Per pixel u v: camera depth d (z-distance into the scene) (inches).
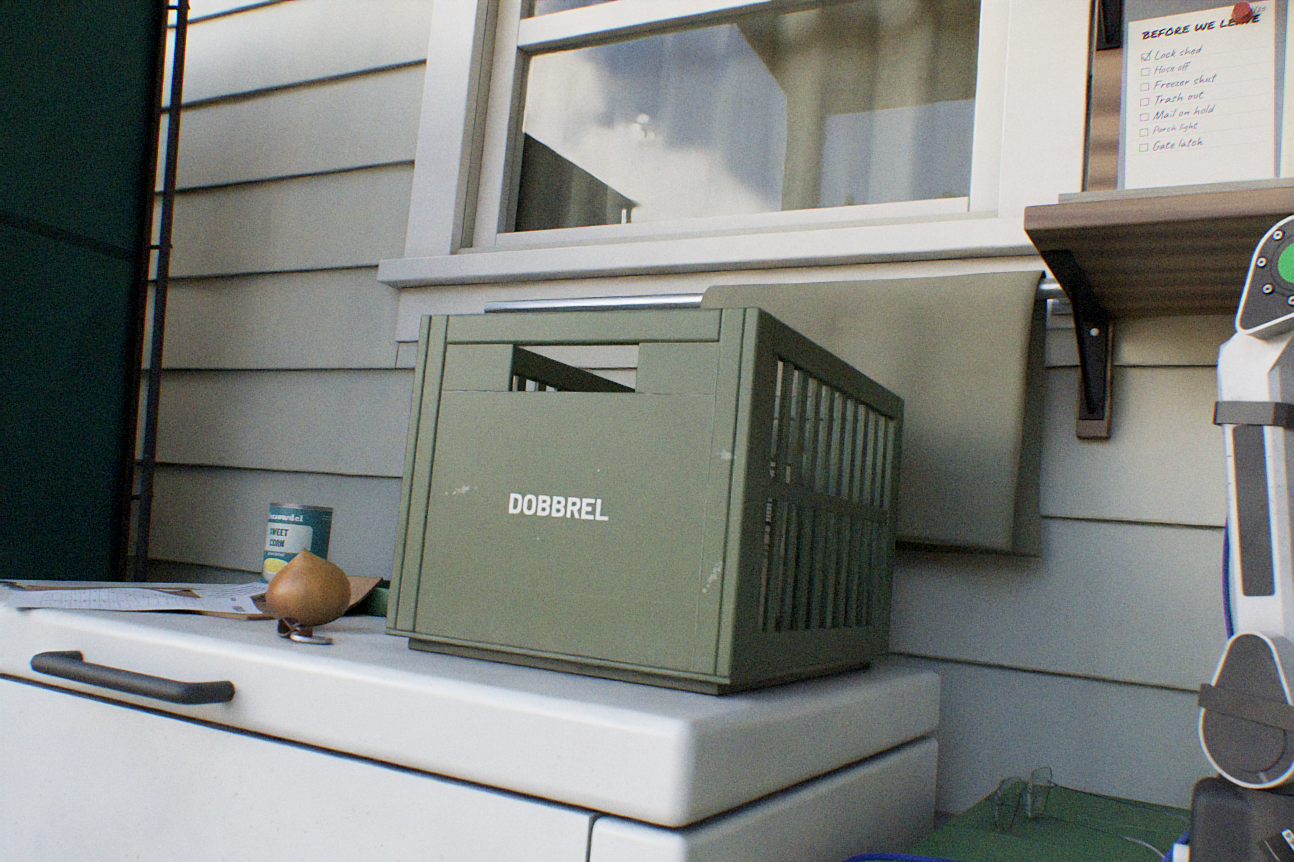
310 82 73.39
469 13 66.50
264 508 69.77
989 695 47.04
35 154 59.32
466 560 33.37
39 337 59.33
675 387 30.96
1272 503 26.69
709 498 29.93
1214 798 26.22
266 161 74.05
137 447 76.36
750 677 30.16
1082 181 47.67
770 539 31.89
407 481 34.73
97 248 62.38
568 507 31.97
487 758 27.06
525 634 32.06
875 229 50.59
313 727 29.95
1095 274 39.85
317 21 73.87
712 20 61.43
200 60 79.29
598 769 25.53
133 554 74.89
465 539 33.50
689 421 30.61
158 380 64.76
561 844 25.95
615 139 67.38
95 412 62.09
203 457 72.87
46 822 35.12
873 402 39.94
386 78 70.08
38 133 59.48
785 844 29.59
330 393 68.47
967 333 45.94
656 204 64.59
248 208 74.63
